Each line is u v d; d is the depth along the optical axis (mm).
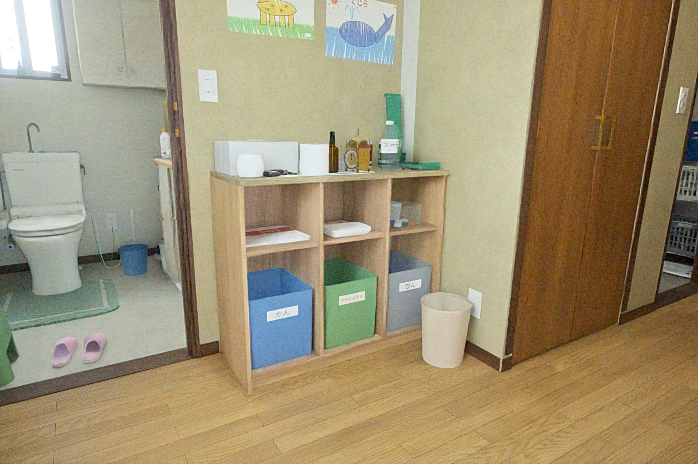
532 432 1487
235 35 1745
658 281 2465
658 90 2050
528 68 1589
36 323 2221
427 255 2129
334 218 2145
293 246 1662
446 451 1393
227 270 1732
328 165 1701
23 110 2874
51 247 2496
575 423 1536
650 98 2032
